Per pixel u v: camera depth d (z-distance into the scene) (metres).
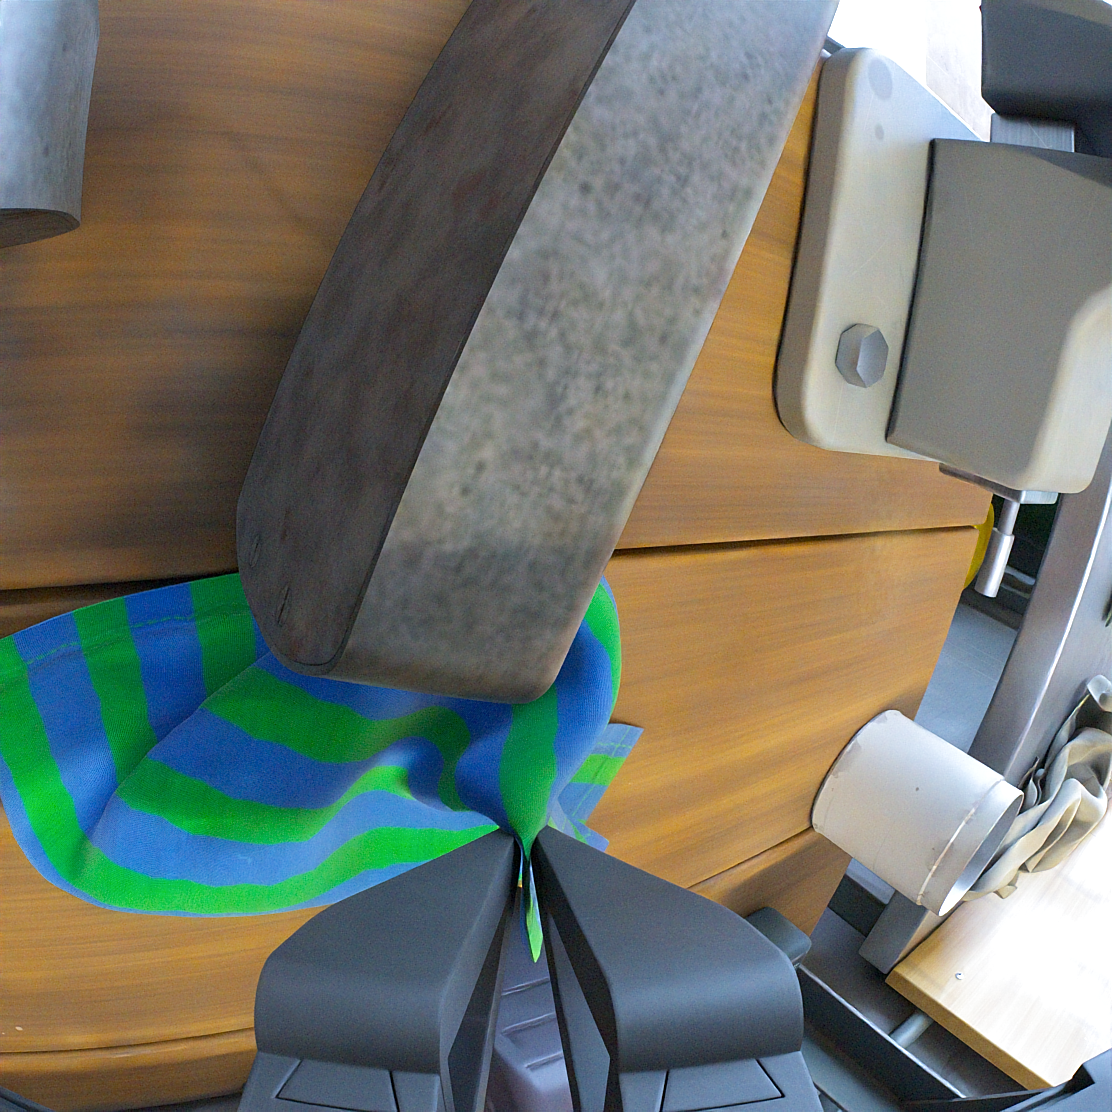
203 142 0.100
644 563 0.195
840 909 0.500
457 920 0.080
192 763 0.119
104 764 0.126
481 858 0.107
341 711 0.125
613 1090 0.058
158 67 0.088
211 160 0.102
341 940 0.069
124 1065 0.155
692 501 0.195
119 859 0.113
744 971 0.062
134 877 0.114
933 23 1.274
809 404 0.187
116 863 0.113
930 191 0.183
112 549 0.117
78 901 0.134
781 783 0.291
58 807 0.118
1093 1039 0.331
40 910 0.128
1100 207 0.136
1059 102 0.141
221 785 0.120
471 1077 0.082
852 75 0.154
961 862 0.251
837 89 0.159
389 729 0.135
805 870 0.353
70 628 0.113
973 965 0.435
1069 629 0.348
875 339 0.181
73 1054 0.145
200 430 0.120
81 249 0.095
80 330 0.100
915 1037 0.392
